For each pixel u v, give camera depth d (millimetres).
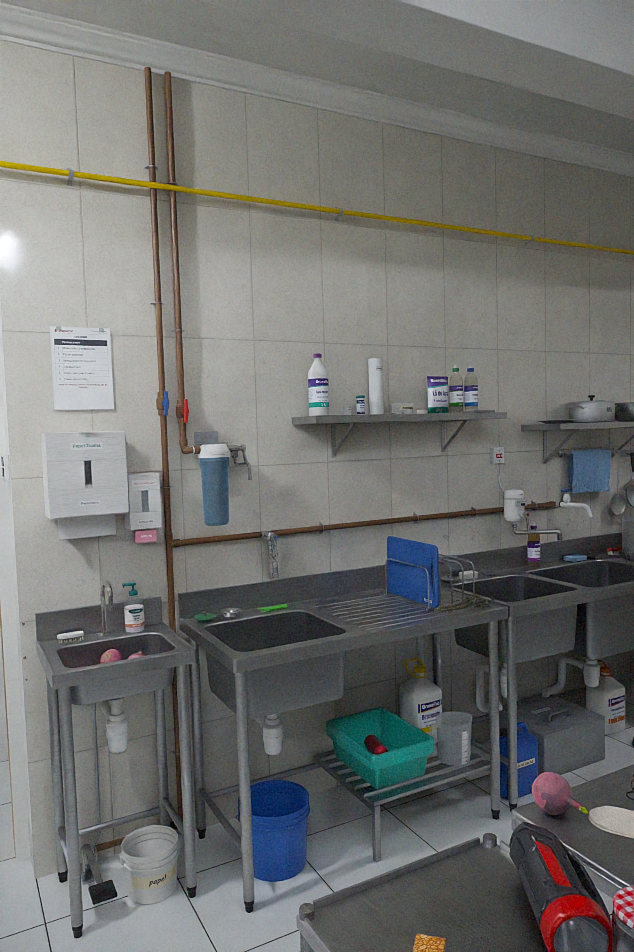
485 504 3454
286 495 2936
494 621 2759
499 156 3398
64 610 2516
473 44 1826
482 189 3358
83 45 2456
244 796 2281
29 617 2479
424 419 2982
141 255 2608
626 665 4006
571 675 3796
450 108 3143
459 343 3333
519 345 3513
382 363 3003
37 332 2450
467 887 1139
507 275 3456
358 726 2976
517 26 1801
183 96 2656
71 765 2181
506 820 2811
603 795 1333
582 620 3111
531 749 2987
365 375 3093
